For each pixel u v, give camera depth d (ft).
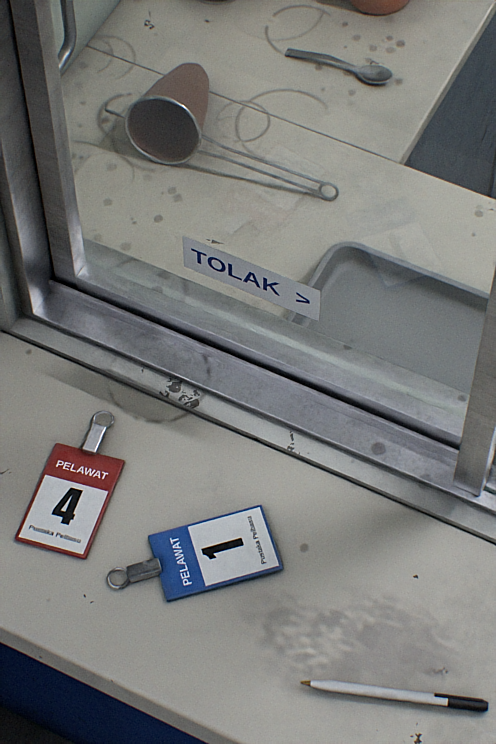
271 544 4.314
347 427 4.502
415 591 4.266
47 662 4.265
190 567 4.290
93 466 4.464
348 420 4.514
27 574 4.304
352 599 4.255
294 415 4.525
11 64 4.009
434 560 4.314
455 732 4.056
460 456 4.270
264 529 4.339
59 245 4.596
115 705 6.808
